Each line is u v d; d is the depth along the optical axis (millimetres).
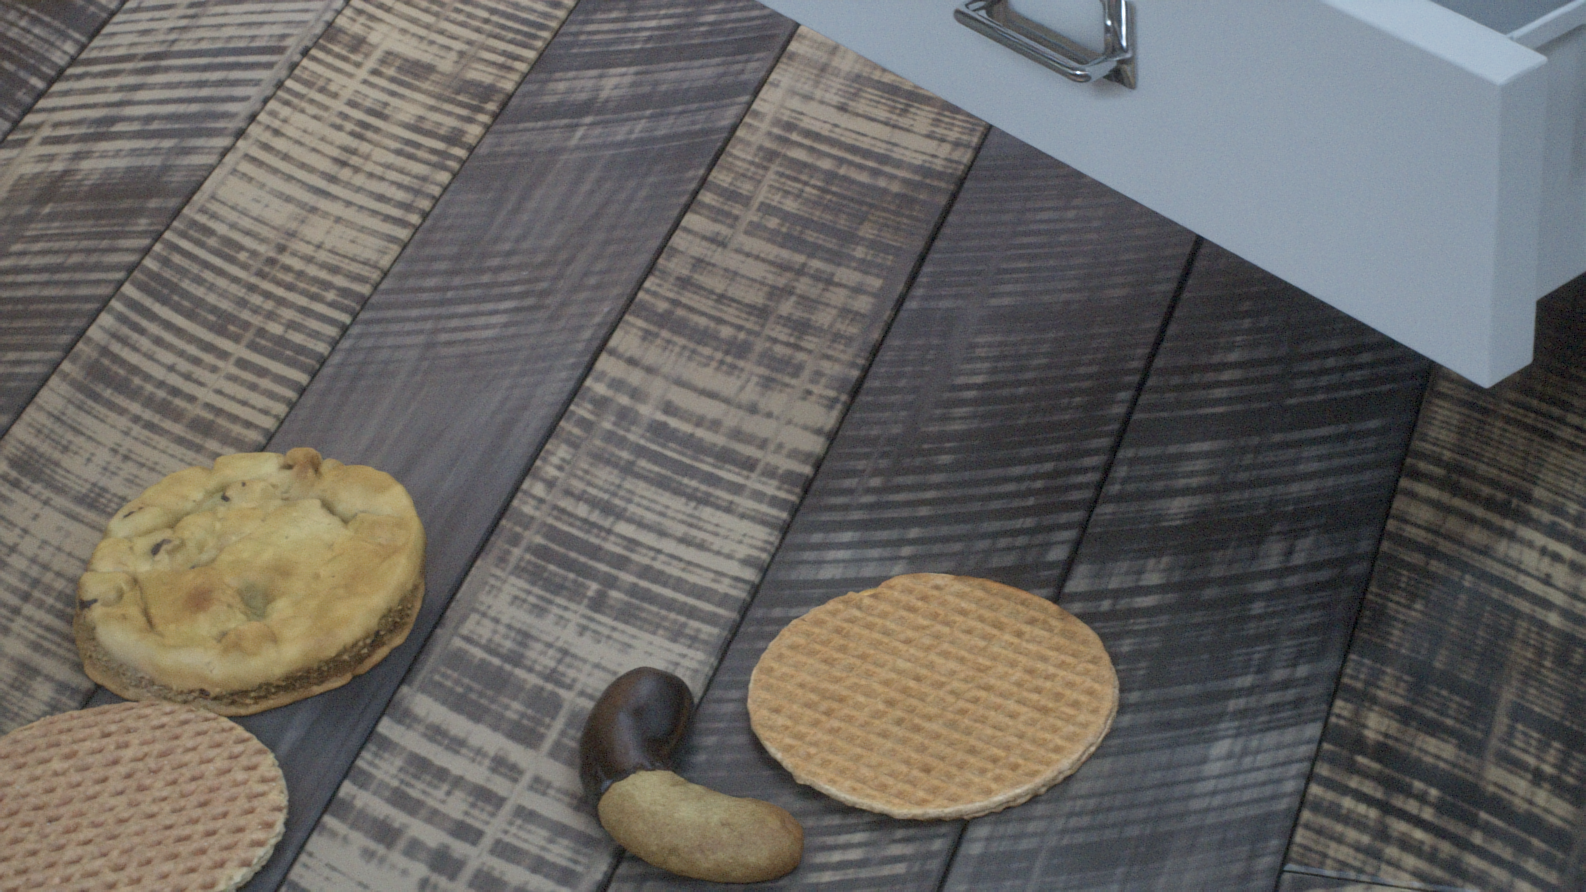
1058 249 1243
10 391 1210
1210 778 1024
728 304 1227
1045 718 1040
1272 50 1000
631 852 1009
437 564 1122
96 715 1059
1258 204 1030
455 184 1298
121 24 1406
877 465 1150
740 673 1073
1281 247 1030
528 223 1275
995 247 1246
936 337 1205
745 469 1153
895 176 1286
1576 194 1005
